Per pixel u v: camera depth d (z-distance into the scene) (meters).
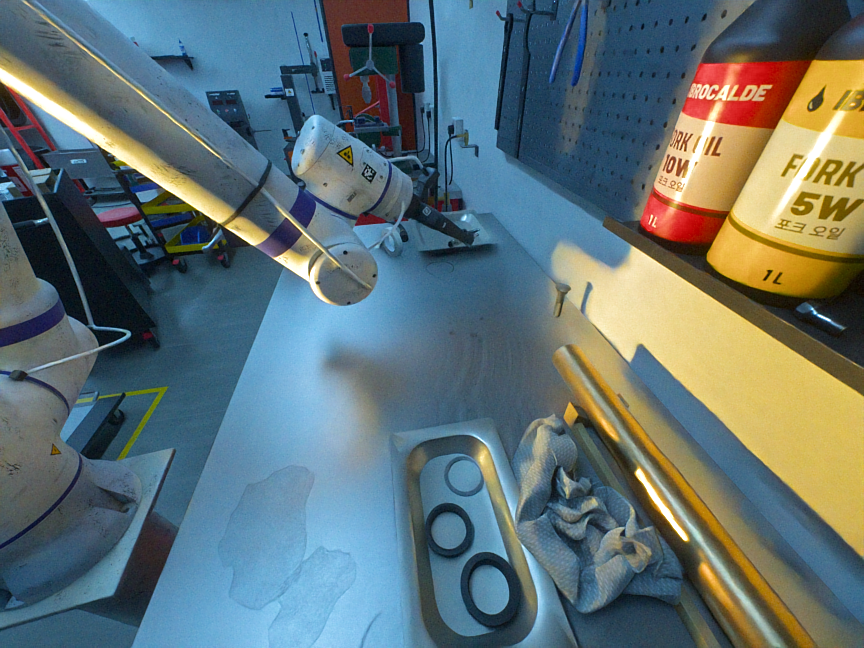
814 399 0.325
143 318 1.910
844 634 0.303
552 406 0.512
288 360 0.617
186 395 1.735
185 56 3.961
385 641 0.310
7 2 0.233
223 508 0.411
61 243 0.527
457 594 0.332
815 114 0.206
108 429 1.585
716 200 0.294
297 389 0.560
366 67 1.535
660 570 0.312
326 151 0.491
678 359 0.477
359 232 1.088
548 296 0.751
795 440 0.346
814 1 0.224
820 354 0.210
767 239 0.242
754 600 0.272
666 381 0.504
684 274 0.298
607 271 0.606
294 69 4.169
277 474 0.443
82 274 1.656
